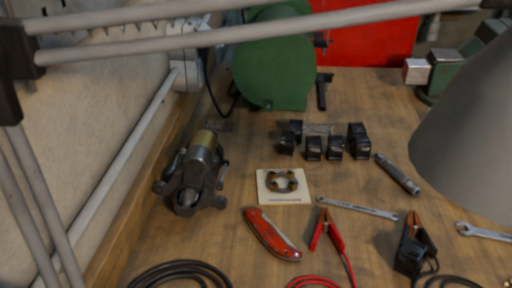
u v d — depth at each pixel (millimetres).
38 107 445
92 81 556
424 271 660
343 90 1163
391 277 650
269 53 915
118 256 628
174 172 776
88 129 552
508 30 273
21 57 311
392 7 272
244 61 930
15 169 416
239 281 641
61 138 490
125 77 662
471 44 1076
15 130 325
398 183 832
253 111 1068
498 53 267
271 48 909
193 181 718
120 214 655
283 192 799
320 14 281
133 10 289
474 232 721
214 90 1164
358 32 1295
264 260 673
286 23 283
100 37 574
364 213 762
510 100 252
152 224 739
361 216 756
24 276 443
